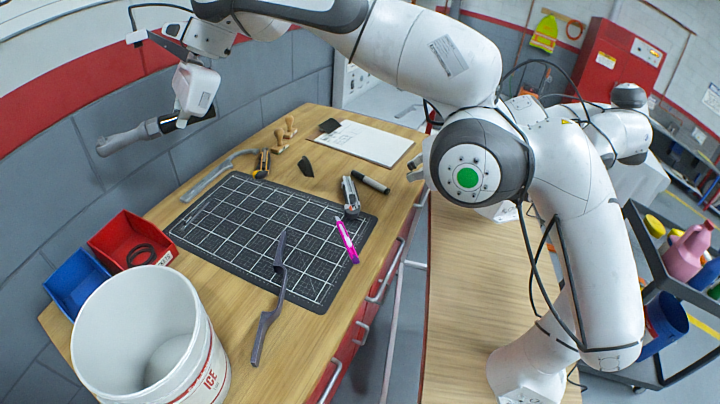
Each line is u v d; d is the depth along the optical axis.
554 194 0.291
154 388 0.256
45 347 0.513
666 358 1.299
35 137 0.372
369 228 0.688
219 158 0.873
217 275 0.583
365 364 1.377
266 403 0.427
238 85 0.821
